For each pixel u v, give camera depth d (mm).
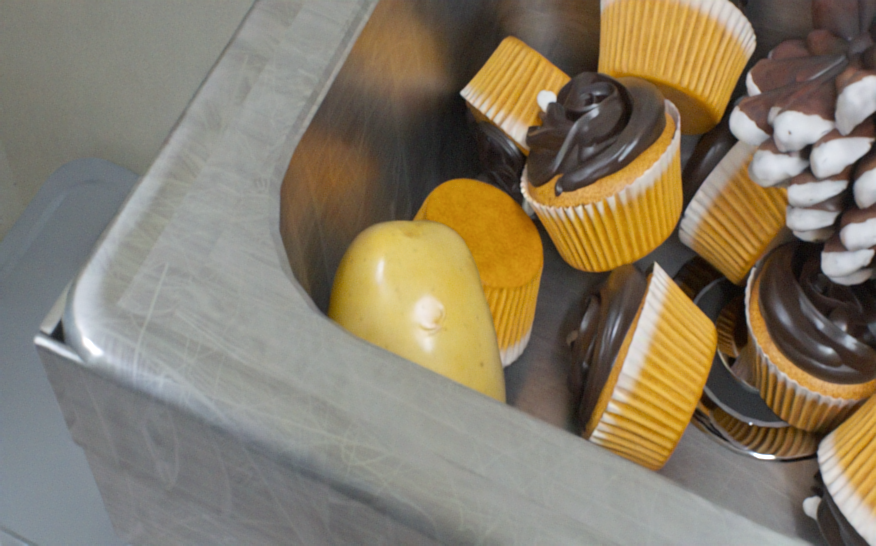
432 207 449
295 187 381
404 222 403
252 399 322
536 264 450
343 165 413
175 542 392
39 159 1010
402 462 312
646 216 429
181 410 324
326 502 319
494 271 439
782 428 464
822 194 396
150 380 326
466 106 517
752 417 467
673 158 431
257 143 373
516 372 477
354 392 325
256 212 358
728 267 476
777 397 456
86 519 777
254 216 358
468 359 387
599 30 516
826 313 442
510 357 457
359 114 417
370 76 419
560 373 477
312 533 336
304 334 335
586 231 430
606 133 426
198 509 366
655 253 510
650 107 426
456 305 387
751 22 483
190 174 365
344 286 397
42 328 338
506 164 477
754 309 457
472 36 503
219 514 356
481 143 493
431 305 384
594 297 438
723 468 455
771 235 459
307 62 392
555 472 312
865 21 418
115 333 333
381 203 452
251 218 357
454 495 307
